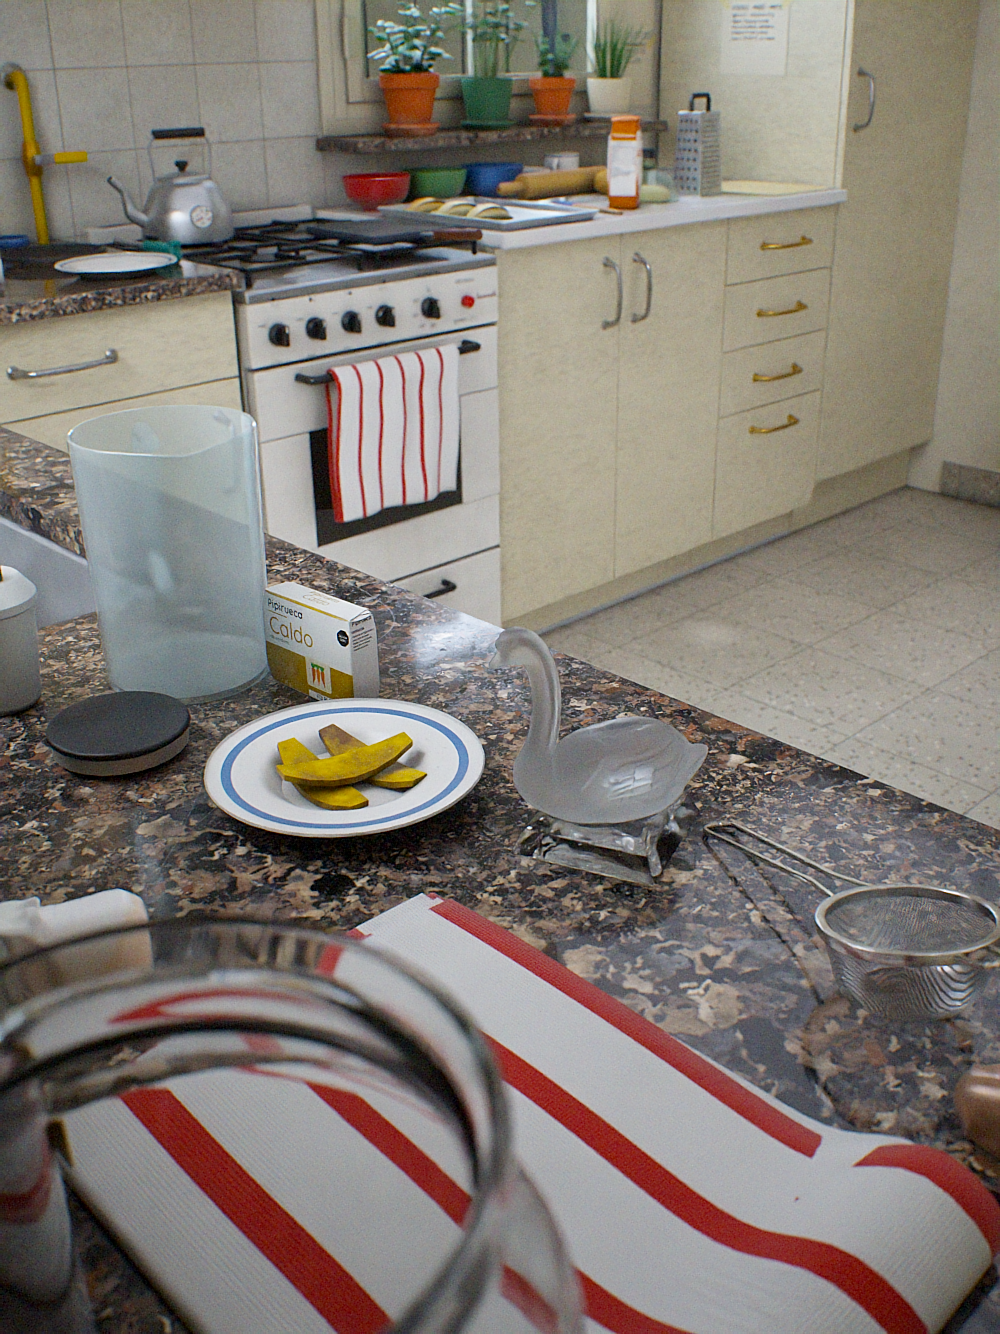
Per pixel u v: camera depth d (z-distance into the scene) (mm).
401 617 883
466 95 2994
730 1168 439
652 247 2823
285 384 2255
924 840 632
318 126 2848
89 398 2037
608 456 2926
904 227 3481
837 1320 369
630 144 2759
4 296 1937
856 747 2545
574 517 2908
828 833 639
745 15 3264
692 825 647
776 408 3317
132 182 2593
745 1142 450
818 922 517
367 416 2313
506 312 2588
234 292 2172
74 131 2481
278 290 2189
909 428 3808
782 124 3288
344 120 2875
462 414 2558
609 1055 489
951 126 3497
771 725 2630
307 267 2384
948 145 3514
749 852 602
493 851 628
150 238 2231
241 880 608
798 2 3153
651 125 3340
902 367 3682
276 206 2835
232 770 669
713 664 2888
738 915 580
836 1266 382
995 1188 438
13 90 2376
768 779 686
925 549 3522
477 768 667
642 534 3092
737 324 3106
